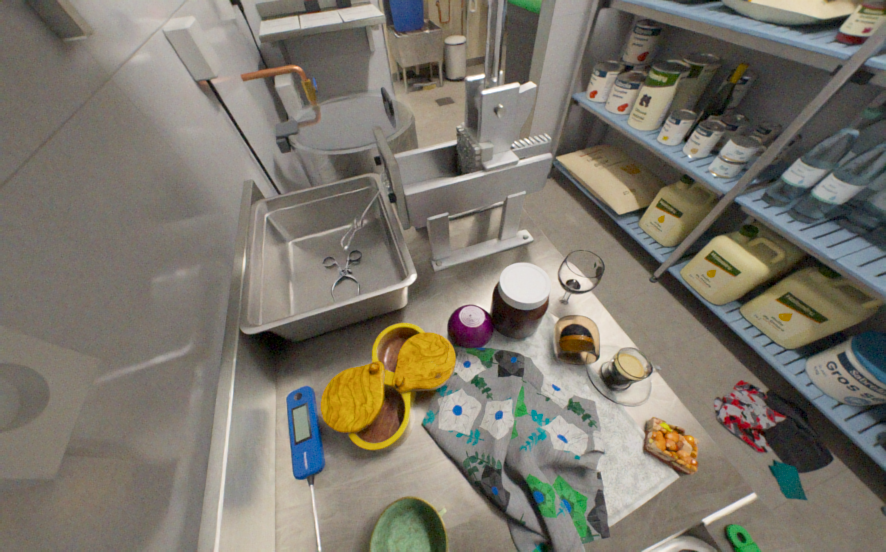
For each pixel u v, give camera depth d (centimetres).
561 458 33.8
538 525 31.3
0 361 16.8
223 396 34.0
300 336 46.5
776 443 108.2
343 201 61.4
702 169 118.9
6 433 16.2
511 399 38.6
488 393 41.1
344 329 49.7
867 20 74.0
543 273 40.0
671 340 135.1
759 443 108.3
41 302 21.1
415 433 39.5
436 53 299.0
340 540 33.3
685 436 35.7
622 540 31.9
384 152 40.3
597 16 140.7
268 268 50.6
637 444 36.8
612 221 184.1
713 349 131.4
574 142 214.4
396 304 48.6
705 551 31.0
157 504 24.5
